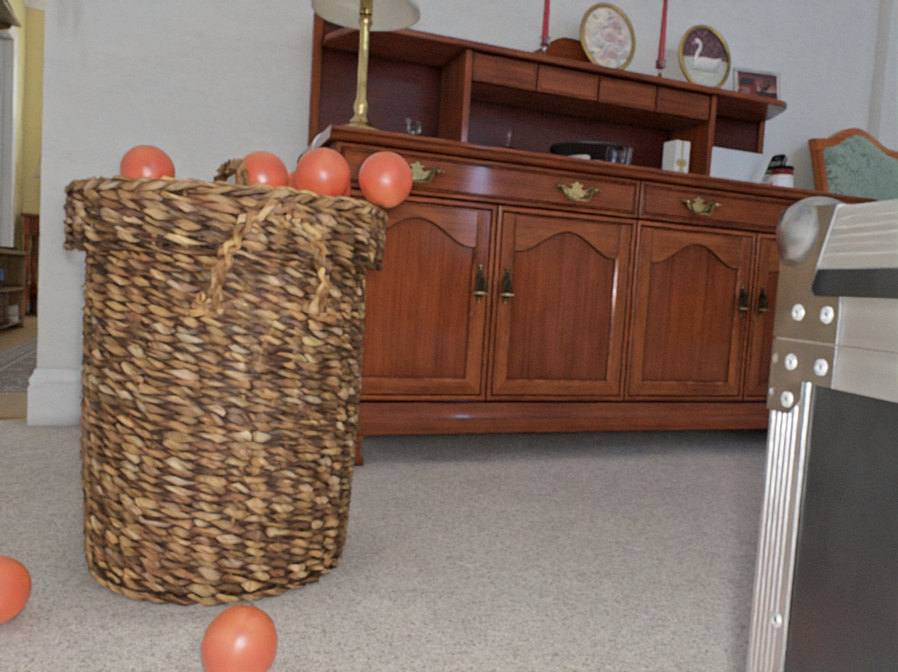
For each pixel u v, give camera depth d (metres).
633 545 1.222
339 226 0.911
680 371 1.967
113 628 0.835
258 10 1.960
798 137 2.649
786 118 2.623
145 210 0.829
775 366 0.382
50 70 1.801
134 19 1.857
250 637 0.713
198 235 0.832
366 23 1.650
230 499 0.893
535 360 1.808
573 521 1.331
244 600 0.927
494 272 1.742
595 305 1.855
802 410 0.361
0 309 3.858
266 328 0.886
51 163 1.819
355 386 1.043
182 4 1.893
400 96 2.065
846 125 2.725
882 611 0.308
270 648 0.725
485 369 1.754
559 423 1.809
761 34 2.552
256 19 1.960
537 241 1.776
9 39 5.191
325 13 1.718
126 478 0.894
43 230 1.826
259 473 0.899
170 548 0.886
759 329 2.042
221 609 0.899
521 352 1.793
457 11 2.156
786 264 0.376
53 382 1.849
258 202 0.841
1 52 5.170
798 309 0.364
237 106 1.962
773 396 0.382
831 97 2.688
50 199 1.825
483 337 1.749
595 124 2.292
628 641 0.880
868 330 0.321
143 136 1.888
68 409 1.865
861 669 0.318
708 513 1.434
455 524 1.274
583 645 0.863
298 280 0.903
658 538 1.266
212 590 0.897
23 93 5.588
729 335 2.015
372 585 0.997
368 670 0.779
